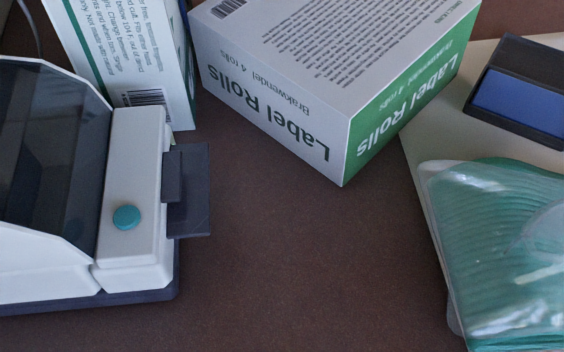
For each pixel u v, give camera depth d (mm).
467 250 314
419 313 320
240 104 404
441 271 336
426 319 318
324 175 380
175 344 313
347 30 357
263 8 372
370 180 377
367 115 330
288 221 359
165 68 354
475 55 448
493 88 411
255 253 346
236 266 341
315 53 345
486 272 302
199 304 327
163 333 317
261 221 360
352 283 332
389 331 314
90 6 309
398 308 322
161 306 326
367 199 368
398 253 343
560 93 409
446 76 411
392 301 325
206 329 317
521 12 479
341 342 311
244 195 372
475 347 294
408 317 319
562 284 305
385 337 312
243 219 361
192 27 380
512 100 403
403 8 368
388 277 334
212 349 310
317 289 330
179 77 362
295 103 344
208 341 313
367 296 327
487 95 407
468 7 367
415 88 371
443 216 335
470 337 296
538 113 395
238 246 349
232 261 343
